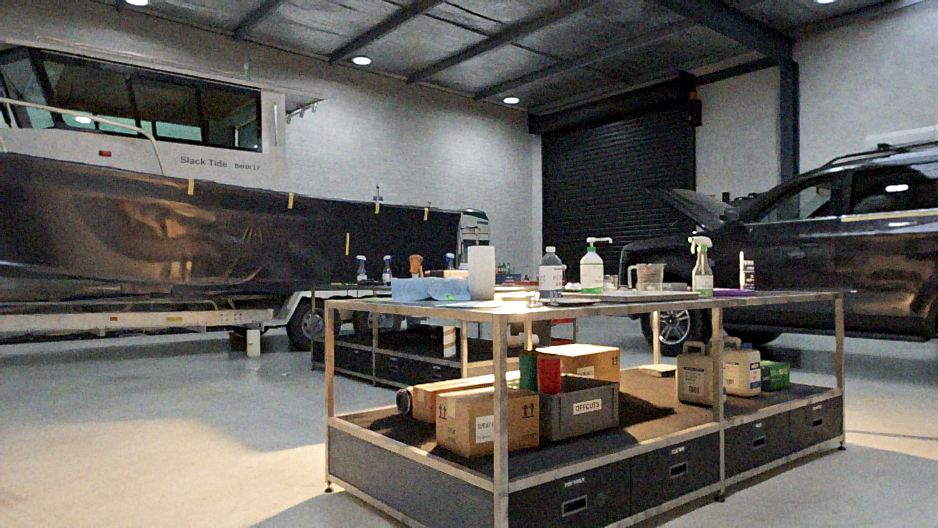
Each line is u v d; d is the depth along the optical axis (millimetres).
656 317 4200
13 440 3623
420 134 13220
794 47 10454
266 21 10306
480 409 2123
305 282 7462
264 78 11161
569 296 2605
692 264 6616
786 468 3016
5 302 6208
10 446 3498
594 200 13661
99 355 7343
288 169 11414
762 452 2796
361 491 2476
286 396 4817
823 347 7715
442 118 13582
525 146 15114
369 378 5233
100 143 6268
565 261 14316
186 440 3576
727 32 9208
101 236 6176
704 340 6672
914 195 6599
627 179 12968
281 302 8398
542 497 1945
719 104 11474
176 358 7025
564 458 2100
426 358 4587
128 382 5502
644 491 2265
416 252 8417
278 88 7390
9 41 5825
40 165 5784
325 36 10808
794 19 9854
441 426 2246
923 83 9070
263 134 7295
